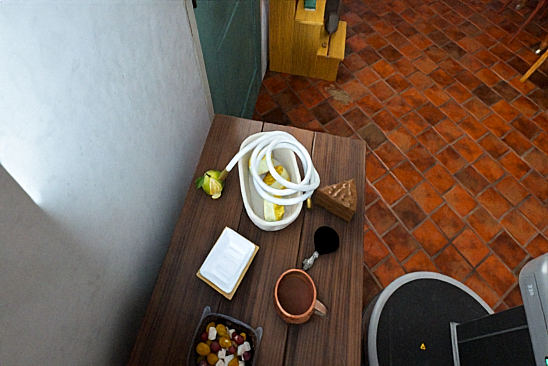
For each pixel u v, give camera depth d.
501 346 0.894
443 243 1.600
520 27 2.524
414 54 2.333
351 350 0.629
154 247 0.831
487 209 1.702
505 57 2.331
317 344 0.633
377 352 1.112
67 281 0.518
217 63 1.174
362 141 0.892
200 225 0.757
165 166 0.824
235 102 1.515
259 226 0.696
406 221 1.657
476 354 0.999
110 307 0.660
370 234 1.618
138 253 0.748
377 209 1.690
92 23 0.487
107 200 0.594
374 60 2.291
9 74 0.368
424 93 2.131
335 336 0.641
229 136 0.893
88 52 0.488
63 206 0.484
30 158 0.413
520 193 1.753
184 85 0.868
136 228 0.720
